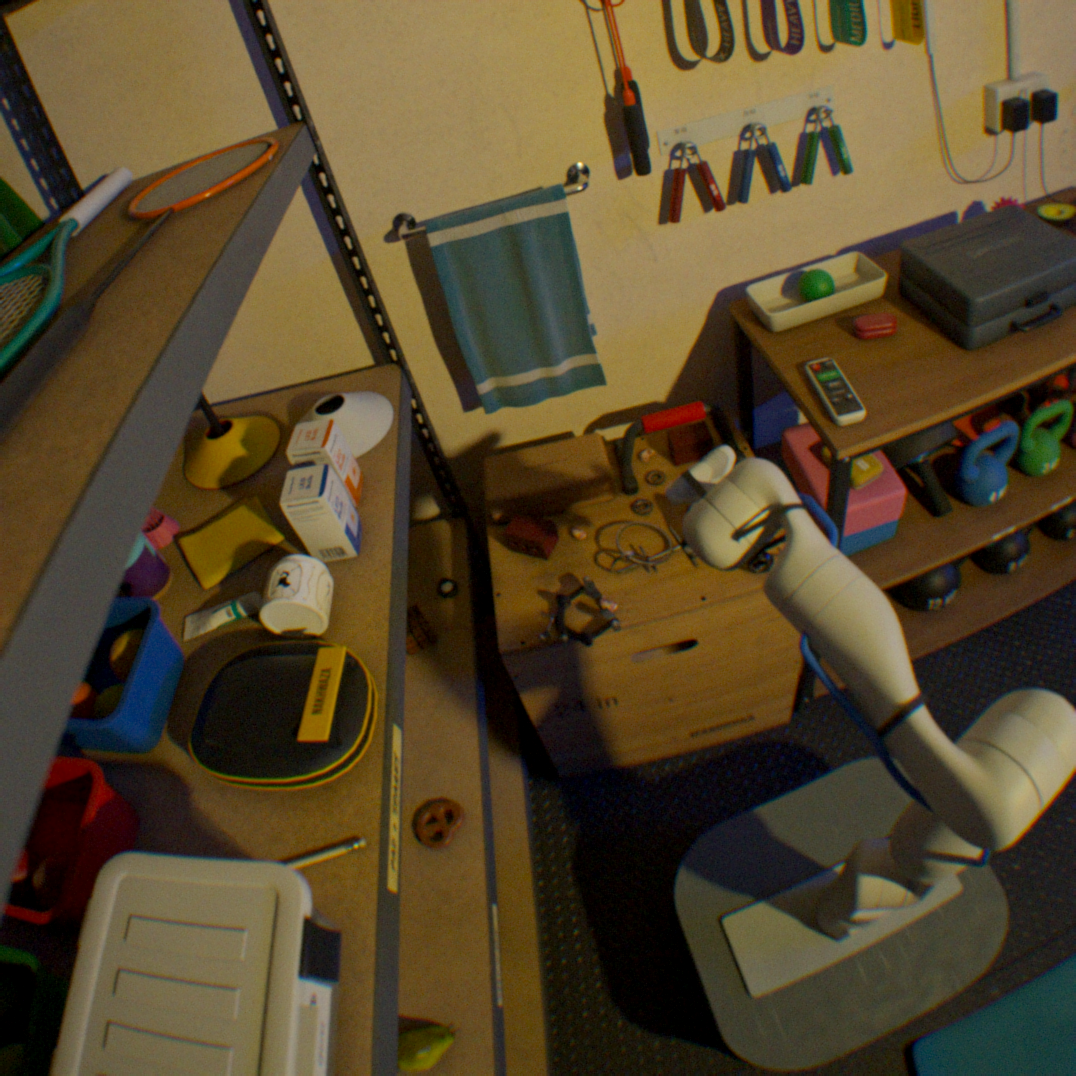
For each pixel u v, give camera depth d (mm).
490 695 1318
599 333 1217
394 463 947
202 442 1051
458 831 772
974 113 1014
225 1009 267
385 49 997
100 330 499
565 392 1178
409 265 1157
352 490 883
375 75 1015
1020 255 806
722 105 1028
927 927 500
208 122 1046
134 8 962
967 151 1047
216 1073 220
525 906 878
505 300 1100
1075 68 959
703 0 955
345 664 601
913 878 362
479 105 1035
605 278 1167
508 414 1299
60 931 405
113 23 972
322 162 995
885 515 933
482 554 1382
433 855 745
